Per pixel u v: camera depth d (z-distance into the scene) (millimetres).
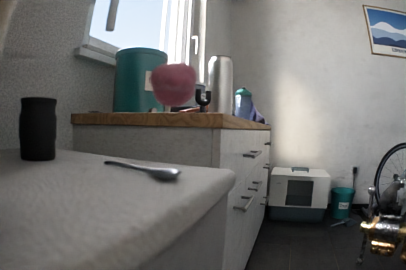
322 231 1558
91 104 720
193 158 502
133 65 657
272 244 1437
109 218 137
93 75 717
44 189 175
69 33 594
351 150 1989
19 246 78
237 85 2416
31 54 479
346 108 2008
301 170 2021
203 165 494
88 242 101
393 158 1798
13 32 410
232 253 676
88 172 270
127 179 253
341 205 1754
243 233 841
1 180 172
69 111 633
